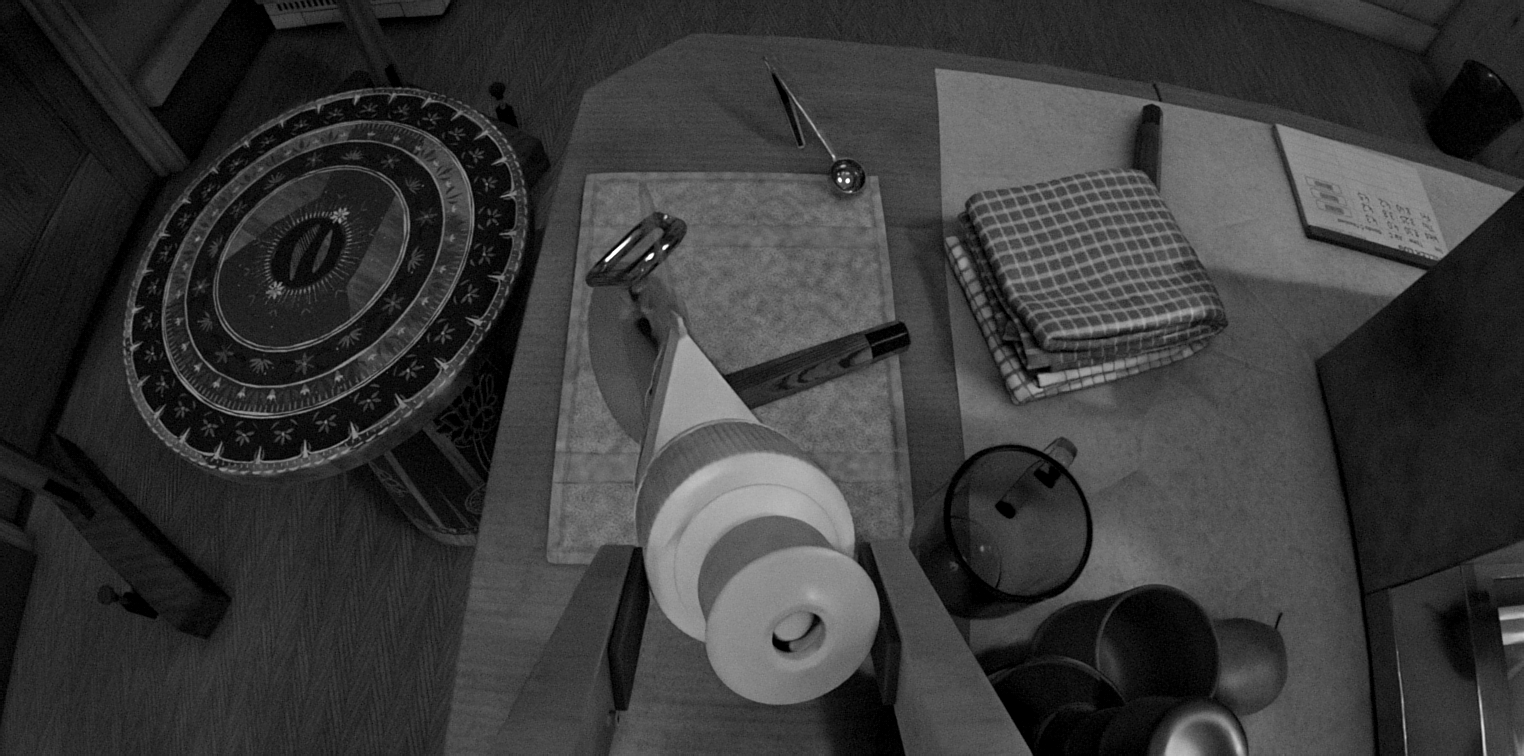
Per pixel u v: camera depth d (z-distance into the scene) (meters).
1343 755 0.409
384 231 0.710
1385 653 0.416
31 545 1.124
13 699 0.999
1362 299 0.574
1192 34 1.820
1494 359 0.345
